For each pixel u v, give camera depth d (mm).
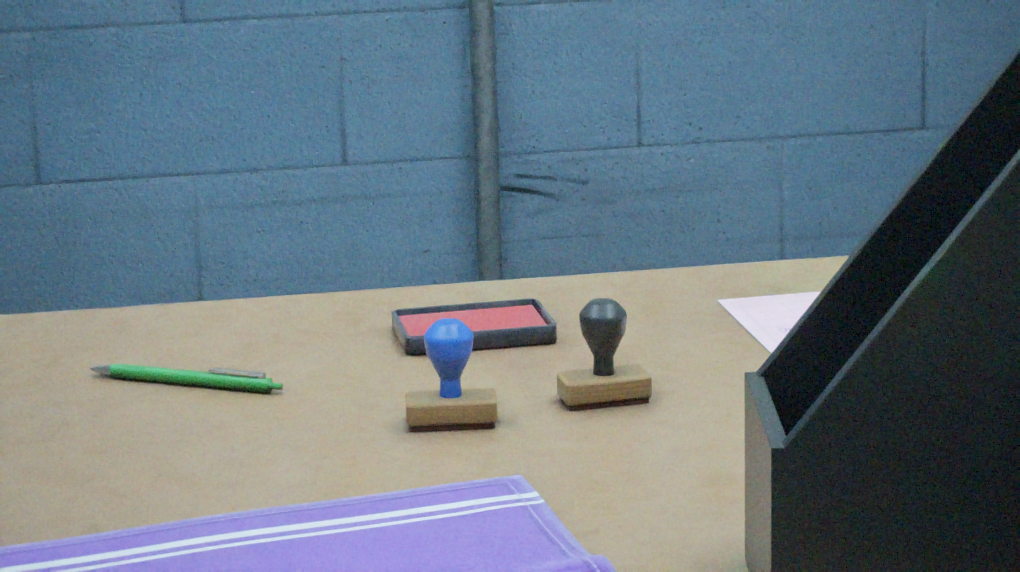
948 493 1123
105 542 1295
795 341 1214
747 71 3559
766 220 3625
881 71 3592
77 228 3457
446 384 1465
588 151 3554
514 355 1610
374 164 3507
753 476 1198
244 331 1681
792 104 3583
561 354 1610
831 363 1217
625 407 1500
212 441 1459
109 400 1541
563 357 1603
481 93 3422
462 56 3482
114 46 3397
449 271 3565
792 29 3553
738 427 1458
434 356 1455
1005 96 1181
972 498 1124
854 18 3564
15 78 3386
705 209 3605
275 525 1313
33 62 3385
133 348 1649
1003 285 1096
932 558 1132
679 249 3615
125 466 1421
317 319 1705
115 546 1289
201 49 3418
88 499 1369
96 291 3486
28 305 3475
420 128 3500
